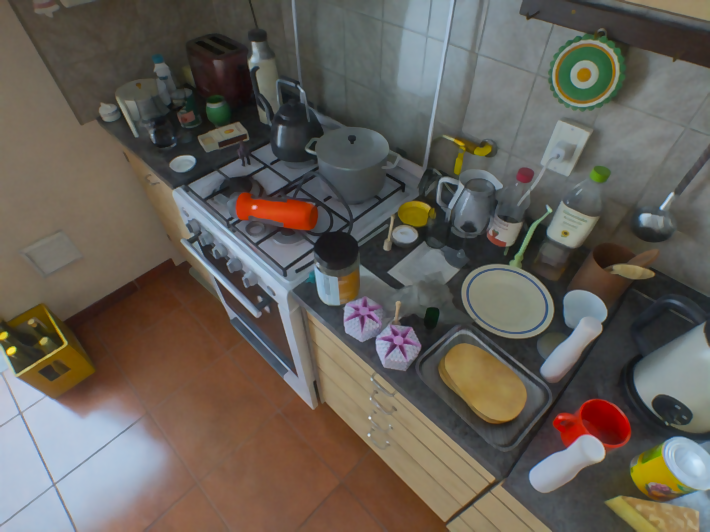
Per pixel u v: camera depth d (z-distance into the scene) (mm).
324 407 1649
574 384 796
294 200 1015
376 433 1248
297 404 1657
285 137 1186
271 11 1344
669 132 739
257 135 1395
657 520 594
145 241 1923
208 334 1872
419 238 1072
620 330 876
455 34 929
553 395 792
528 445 729
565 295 950
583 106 788
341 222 1123
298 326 1105
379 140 1102
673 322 889
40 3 1155
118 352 1811
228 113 1390
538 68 841
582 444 535
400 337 815
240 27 1523
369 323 840
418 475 1177
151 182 1538
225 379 1728
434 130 1135
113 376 1736
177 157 1276
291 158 1225
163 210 1682
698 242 808
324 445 1553
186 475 1483
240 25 1516
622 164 829
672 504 660
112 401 1664
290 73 1463
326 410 1641
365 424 1283
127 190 1721
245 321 1526
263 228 1095
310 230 1103
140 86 1458
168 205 1552
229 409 1643
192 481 1470
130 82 1484
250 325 1499
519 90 896
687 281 867
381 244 1058
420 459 1073
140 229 1868
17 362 1600
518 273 971
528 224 1051
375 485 1462
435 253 1036
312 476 1481
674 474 599
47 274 1652
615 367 820
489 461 714
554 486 630
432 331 852
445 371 807
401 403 936
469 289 941
